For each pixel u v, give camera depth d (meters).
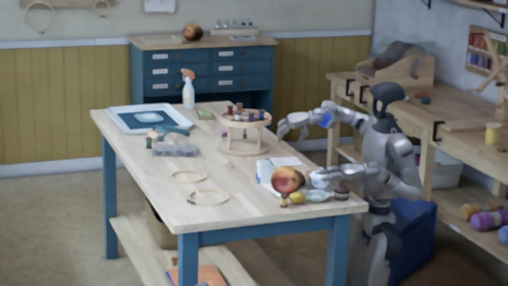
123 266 4.697
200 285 2.930
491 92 5.342
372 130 3.440
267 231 3.312
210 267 4.050
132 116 4.468
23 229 5.152
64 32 5.883
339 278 3.473
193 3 6.146
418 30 6.090
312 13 6.499
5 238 5.017
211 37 6.071
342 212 3.325
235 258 4.231
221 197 3.375
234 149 3.937
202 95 6.343
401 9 6.288
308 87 6.661
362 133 3.550
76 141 6.130
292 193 3.315
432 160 4.967
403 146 3.286
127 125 4.302
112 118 4.414
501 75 4.718
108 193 4.656
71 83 5.994
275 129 6.666
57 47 5.887
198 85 5.911
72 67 5.964
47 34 5.846
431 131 4.885
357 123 3.557
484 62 5.364
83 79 6.016
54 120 6.029
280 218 3.234
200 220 3.139
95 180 6.027
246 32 6.179
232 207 3.274
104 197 4.680
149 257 4.214
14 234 5.077
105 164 4.601
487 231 4.708
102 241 5.014
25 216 5.351
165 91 5.839
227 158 3.856
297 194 3.306
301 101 6.675
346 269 3.473
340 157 6.696
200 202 3.283
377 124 3.445
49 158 6.096
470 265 4.835
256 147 3.976
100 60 6.019
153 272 4.054
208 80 5.931
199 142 4.081
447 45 5.760
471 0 5.106
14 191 5.771
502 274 4.733
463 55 5.594
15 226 5.193
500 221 4.716
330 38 6.604
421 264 4.799
